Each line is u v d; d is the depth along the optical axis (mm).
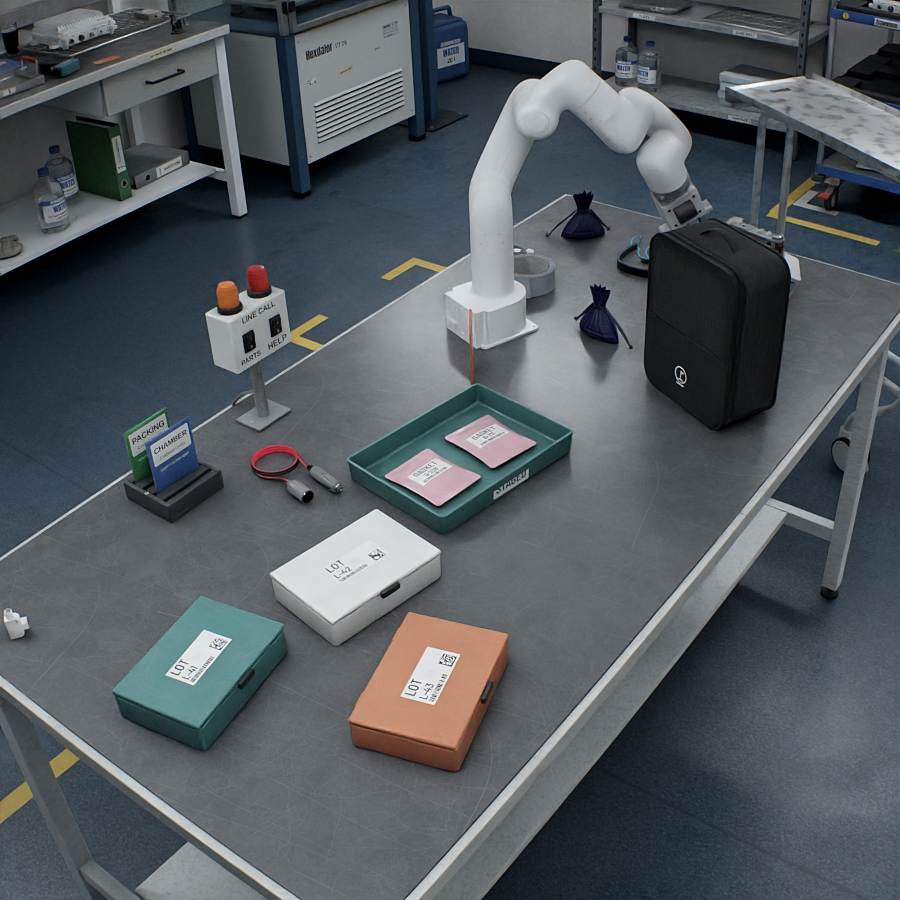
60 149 4738
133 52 4061
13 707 1711
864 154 2718
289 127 4757
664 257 1857
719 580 2524
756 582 2820
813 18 5137
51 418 3574
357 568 1571
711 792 2300
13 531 3103
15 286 4387
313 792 1319
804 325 2172
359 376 2078
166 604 1597
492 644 1442
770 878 2116
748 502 1740
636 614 1545
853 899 2059
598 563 1635
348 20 4783
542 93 1908
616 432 1900
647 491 1767
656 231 2540
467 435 1878
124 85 4046
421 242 4508
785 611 2729
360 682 1464
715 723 2454
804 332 2150
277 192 5013
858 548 2904
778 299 1775
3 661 1508
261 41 4608
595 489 1777
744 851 2173
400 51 5131
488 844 1981
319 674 1478
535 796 2065
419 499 1768
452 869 1245
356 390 2040
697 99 5393
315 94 4782
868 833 2183
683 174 2012
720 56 5547
